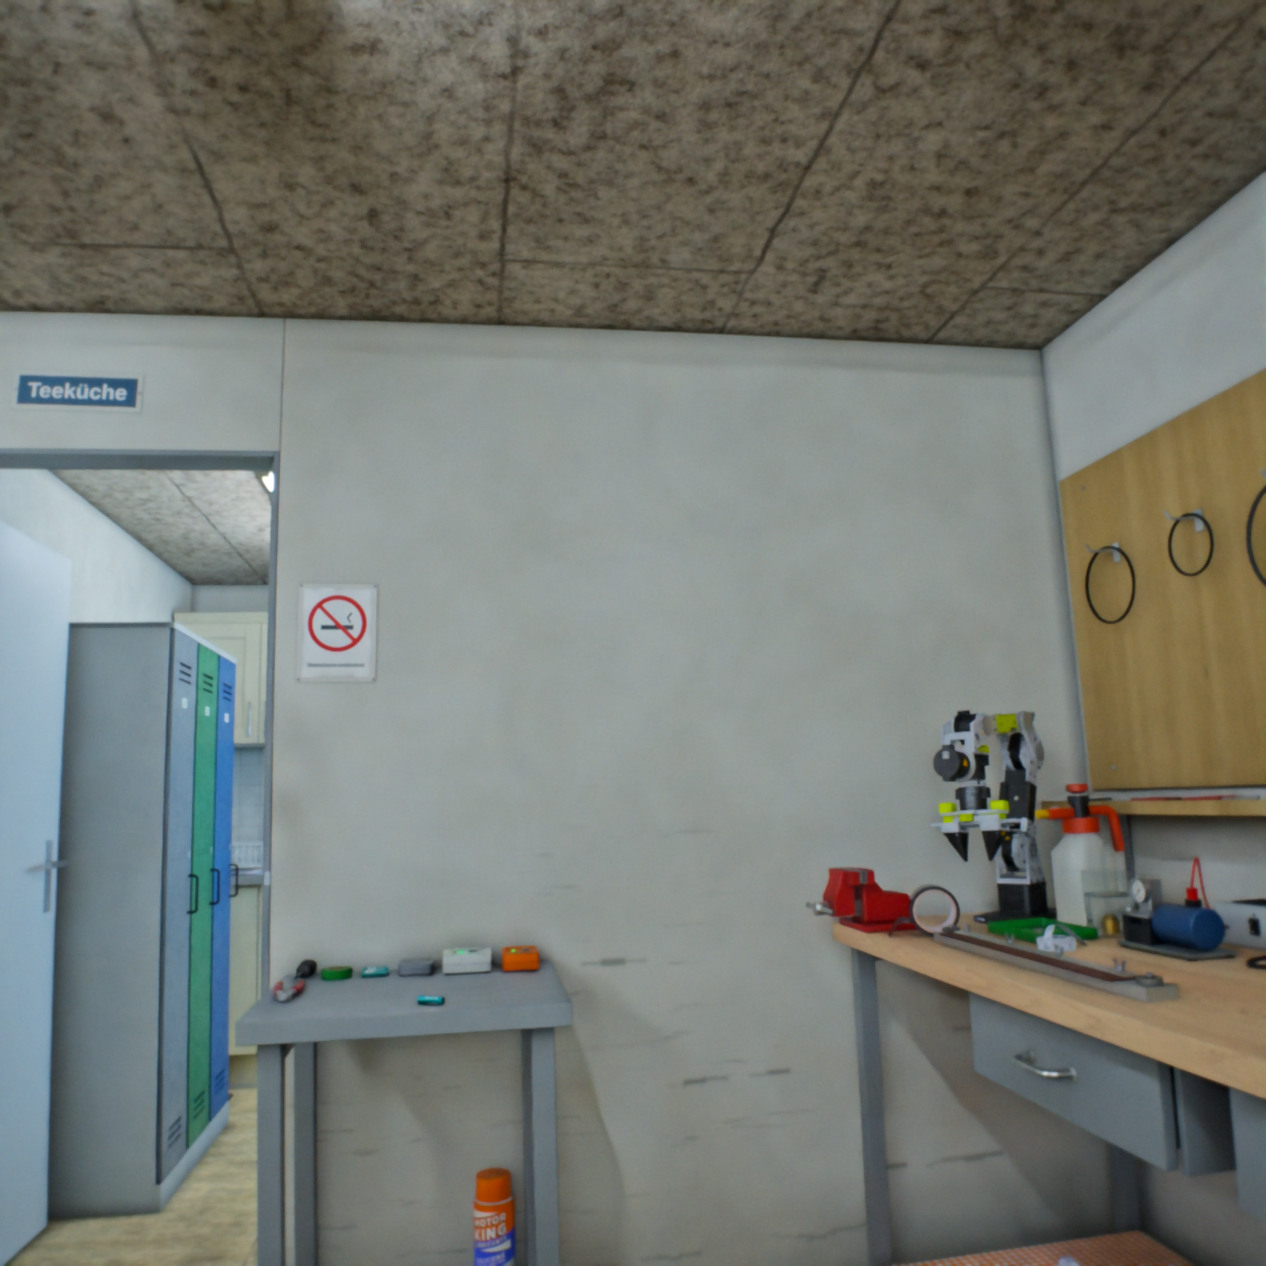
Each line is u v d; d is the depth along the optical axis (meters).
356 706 2.219
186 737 3.340
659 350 2.480
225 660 3.896
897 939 1.969
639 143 1.758
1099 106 1.683
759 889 2.295
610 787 2.280
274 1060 1.662
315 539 2.266
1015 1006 1.493
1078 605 2.476
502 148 1.757
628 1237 2.122
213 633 4.755
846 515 2.487
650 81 1.601
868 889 2.132
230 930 4.317
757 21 1.478
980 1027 1.657
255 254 2.063
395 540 2.295
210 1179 3.194
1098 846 2.008
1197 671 2.060
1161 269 2.175
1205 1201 2.038
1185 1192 2.099
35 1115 2.774
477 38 1.492
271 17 1.428
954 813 2.121
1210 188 1.929
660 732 2.320
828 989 2.282
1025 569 2.542
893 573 2.481
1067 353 2.537
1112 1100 1.305
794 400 2.517
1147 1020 1.211
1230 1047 1.067
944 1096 2.283
